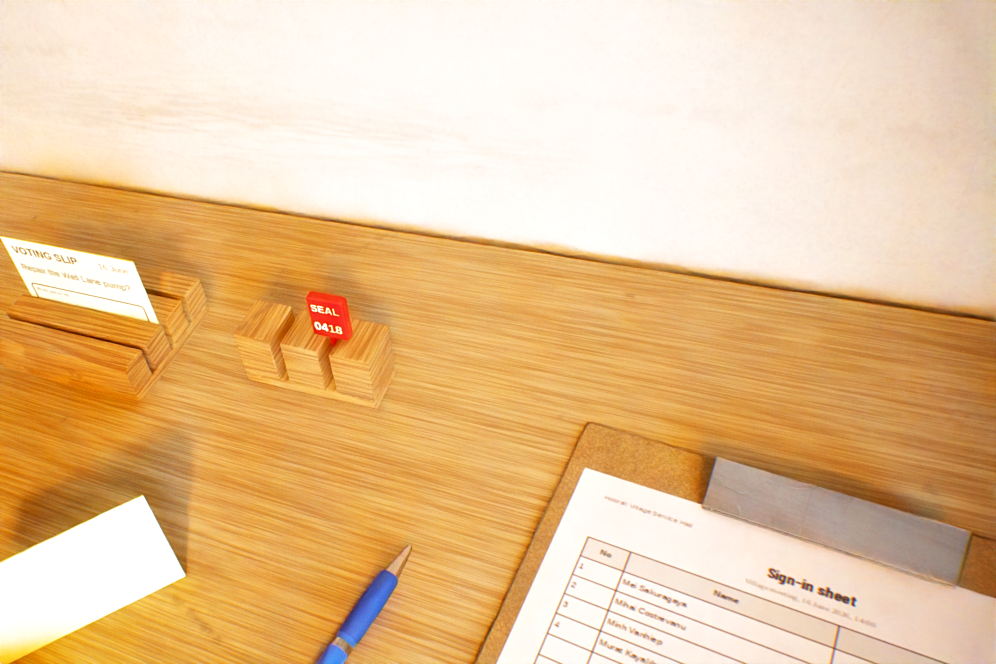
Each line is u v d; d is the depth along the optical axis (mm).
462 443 463
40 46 644
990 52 391
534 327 513
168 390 528
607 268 537
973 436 415
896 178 447
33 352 534
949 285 475
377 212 617
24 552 377
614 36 458
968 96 407
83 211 681
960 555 362
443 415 479
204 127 631
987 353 447
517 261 556
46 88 673
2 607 392
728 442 436
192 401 518
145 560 414
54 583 397
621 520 412
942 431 420
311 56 548
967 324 462
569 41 470
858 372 452
